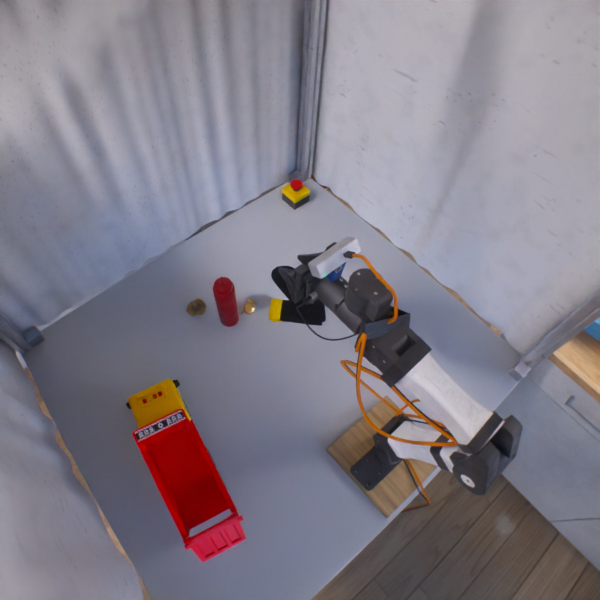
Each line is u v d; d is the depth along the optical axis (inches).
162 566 33.12
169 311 46.86
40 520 24.41
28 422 34.20
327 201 56.16
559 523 58.35
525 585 59.03
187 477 33.82
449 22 30.55
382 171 46.58
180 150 42.46
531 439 53.72
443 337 45.25
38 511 24.87
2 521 20.53
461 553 61.62
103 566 28.00
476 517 64.51
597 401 40.38
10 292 39.56
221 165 48.23
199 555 30.75
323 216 54.67
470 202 39.26
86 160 35.53
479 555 61.39
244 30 36.94
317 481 37.24
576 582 59.24
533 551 61.51
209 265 50.32
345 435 39.05
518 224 36.26
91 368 42.99
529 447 54.96
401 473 37.07
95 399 41.16
